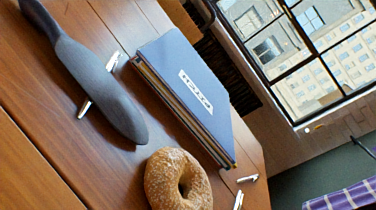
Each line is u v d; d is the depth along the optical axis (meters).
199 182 0.228
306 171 2.025
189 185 0.226
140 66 0.281
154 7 0.584
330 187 1.699
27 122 0.144
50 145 0.148
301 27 1.946
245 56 2.125
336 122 2.018
